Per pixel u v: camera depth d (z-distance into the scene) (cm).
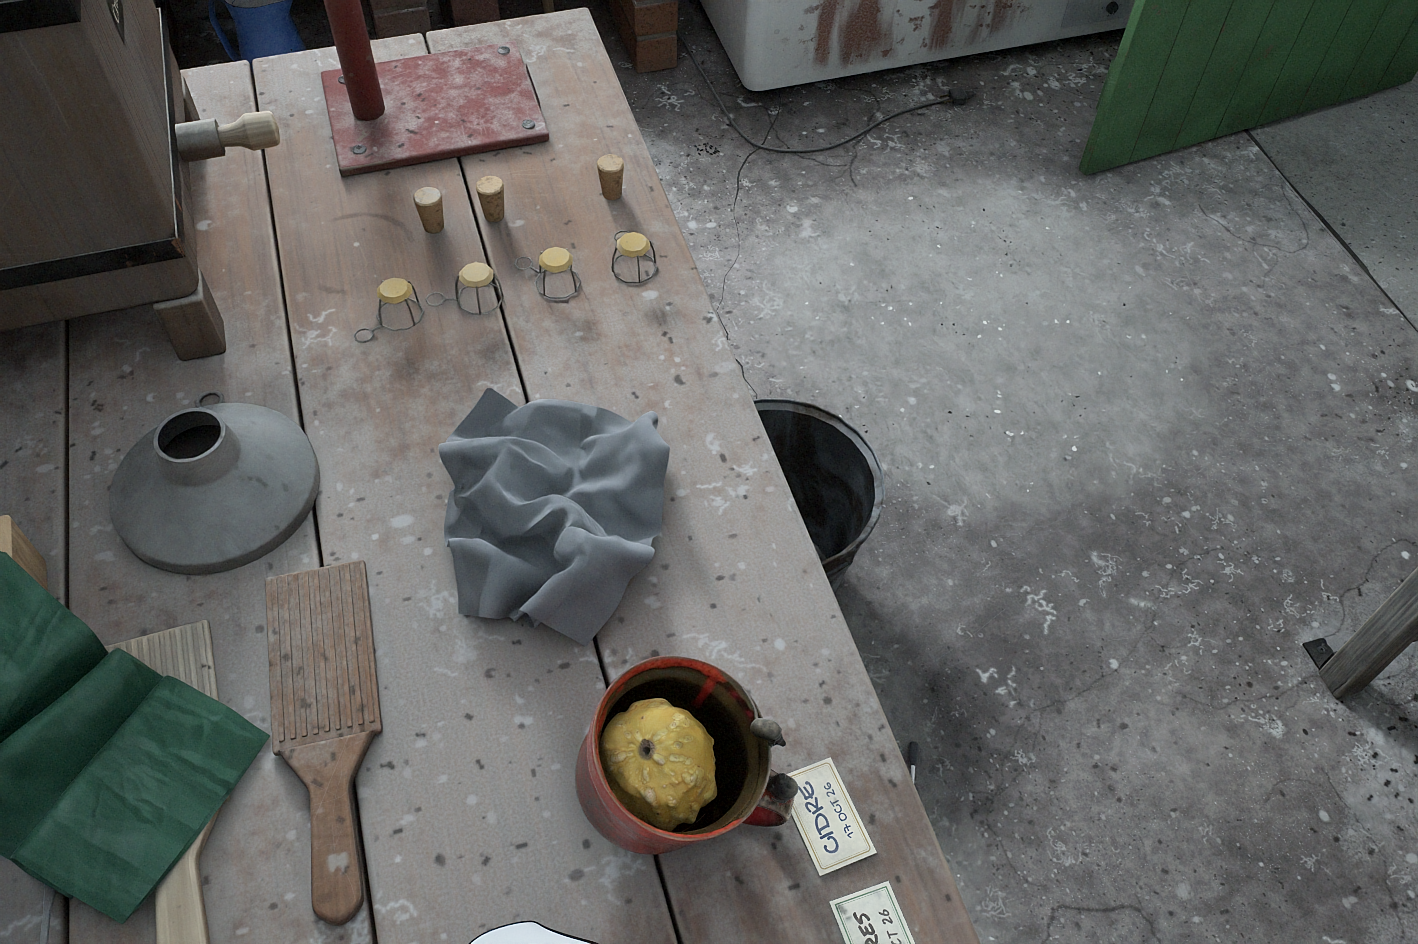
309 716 73.2
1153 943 150.0
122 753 69.4
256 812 70.3
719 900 68.0
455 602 78.8
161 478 79.2
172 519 78.6
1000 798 160.5
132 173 76.5
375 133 104.4
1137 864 155.8
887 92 247.8
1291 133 243.6
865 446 162.3
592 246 98.3
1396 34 237.7
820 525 178.3
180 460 77.2
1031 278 217.3
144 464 80.7
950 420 197.8
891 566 181.1
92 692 70.1
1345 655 165.6
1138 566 182.2
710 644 77.4
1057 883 154.1
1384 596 180.3
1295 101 241.4
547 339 92.3
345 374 89.8
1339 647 175.1
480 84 108.6
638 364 91.1
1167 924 151.4
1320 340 210.3
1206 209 229.3
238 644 76.6
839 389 201.0
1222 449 195.6
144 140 78.4
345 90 107.7
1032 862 155.6
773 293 213.6
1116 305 214.0
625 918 67.3
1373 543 185.7
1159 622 176.6
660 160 233.7
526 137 104.7
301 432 84.8
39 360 89.9
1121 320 211.9
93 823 67.2
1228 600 179.1
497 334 92.5
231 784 70.4
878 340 207.7
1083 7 247.5
